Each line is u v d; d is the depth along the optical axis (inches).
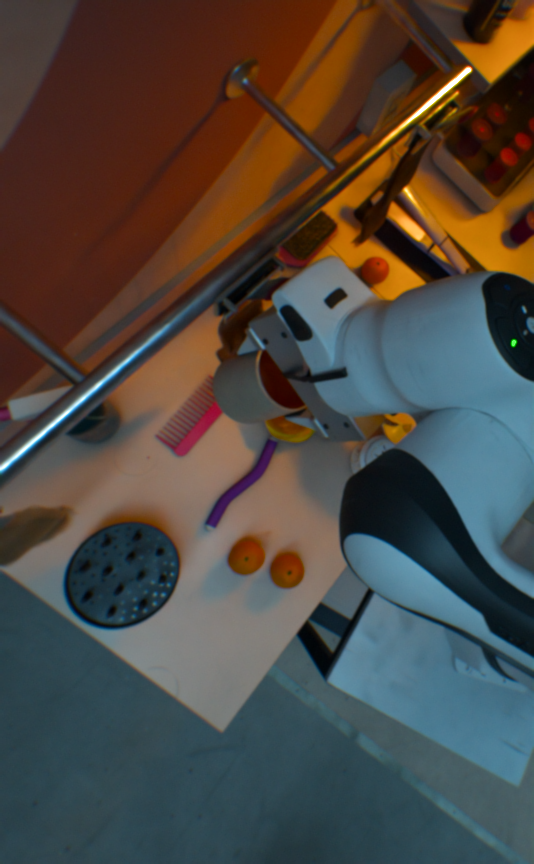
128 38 13.43
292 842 56.80
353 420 17.66
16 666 51.14
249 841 55.35
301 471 32.38
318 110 27.77
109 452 28.69
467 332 11.22
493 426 12.99
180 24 14.56
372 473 11.70
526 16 28.71
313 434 33.14
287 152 28.81
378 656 32.90
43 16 11.09
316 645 36.46
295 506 31.82
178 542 29.05
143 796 52.77
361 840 59.36
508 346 11.05
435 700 33.67
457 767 65.09
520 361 11.15
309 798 58.27
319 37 21.68
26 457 14.00
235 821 55.25
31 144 13.52
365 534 11.18
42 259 17.82
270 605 30.15
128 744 53.18
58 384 26.11
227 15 15.89
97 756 52.06
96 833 50.82
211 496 30.17
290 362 17.56
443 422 13.15
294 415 20.89
